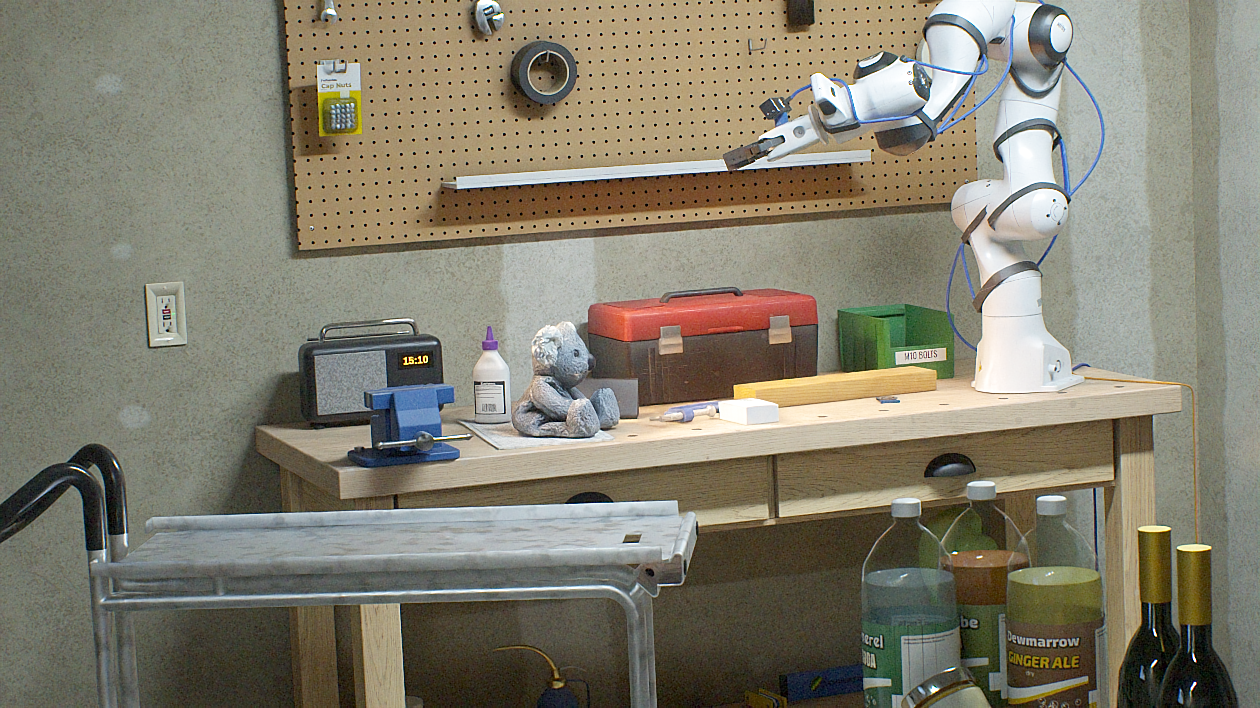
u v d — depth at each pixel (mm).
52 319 5136
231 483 5280
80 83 5111
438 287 5380
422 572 3910
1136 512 5288
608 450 4865
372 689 4808
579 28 5401
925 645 3149
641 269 5518
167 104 5169
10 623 5164
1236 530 5879
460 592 3791
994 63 5737
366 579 3915
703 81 5499
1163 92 5878
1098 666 3142
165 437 5228
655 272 5529
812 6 5529
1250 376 5779
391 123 5293
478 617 5473
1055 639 3120
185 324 5215
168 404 5224
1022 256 5276
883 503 5118
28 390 5133
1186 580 2832
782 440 4975
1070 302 5851
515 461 4809
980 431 5108
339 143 5262
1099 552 5933
